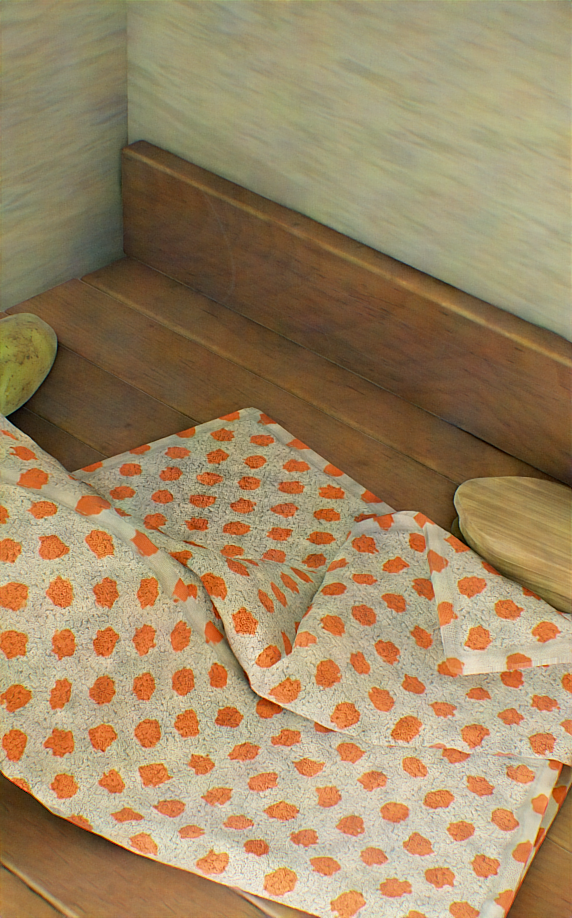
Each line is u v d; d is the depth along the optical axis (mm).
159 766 834
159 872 805
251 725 861
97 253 1212
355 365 1099
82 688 821
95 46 1138
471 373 1039
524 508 920
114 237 1217
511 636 866
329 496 1006
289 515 992
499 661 859
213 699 859
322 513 994
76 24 1121
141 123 1176
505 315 1023
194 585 863
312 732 861
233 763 844
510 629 868
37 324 1058
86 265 1210
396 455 1043
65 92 1136
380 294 1063
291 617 890
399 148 1040
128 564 831
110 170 1190
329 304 1094
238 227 1120
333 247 1076
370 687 866
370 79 1034
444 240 1044
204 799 827
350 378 1101
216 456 1031
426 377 1064
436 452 1046
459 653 862
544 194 985
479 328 1022
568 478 1021
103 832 806
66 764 814
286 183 1110
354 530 946
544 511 919
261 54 1083
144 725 837
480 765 847
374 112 1042
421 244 1057
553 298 1008
